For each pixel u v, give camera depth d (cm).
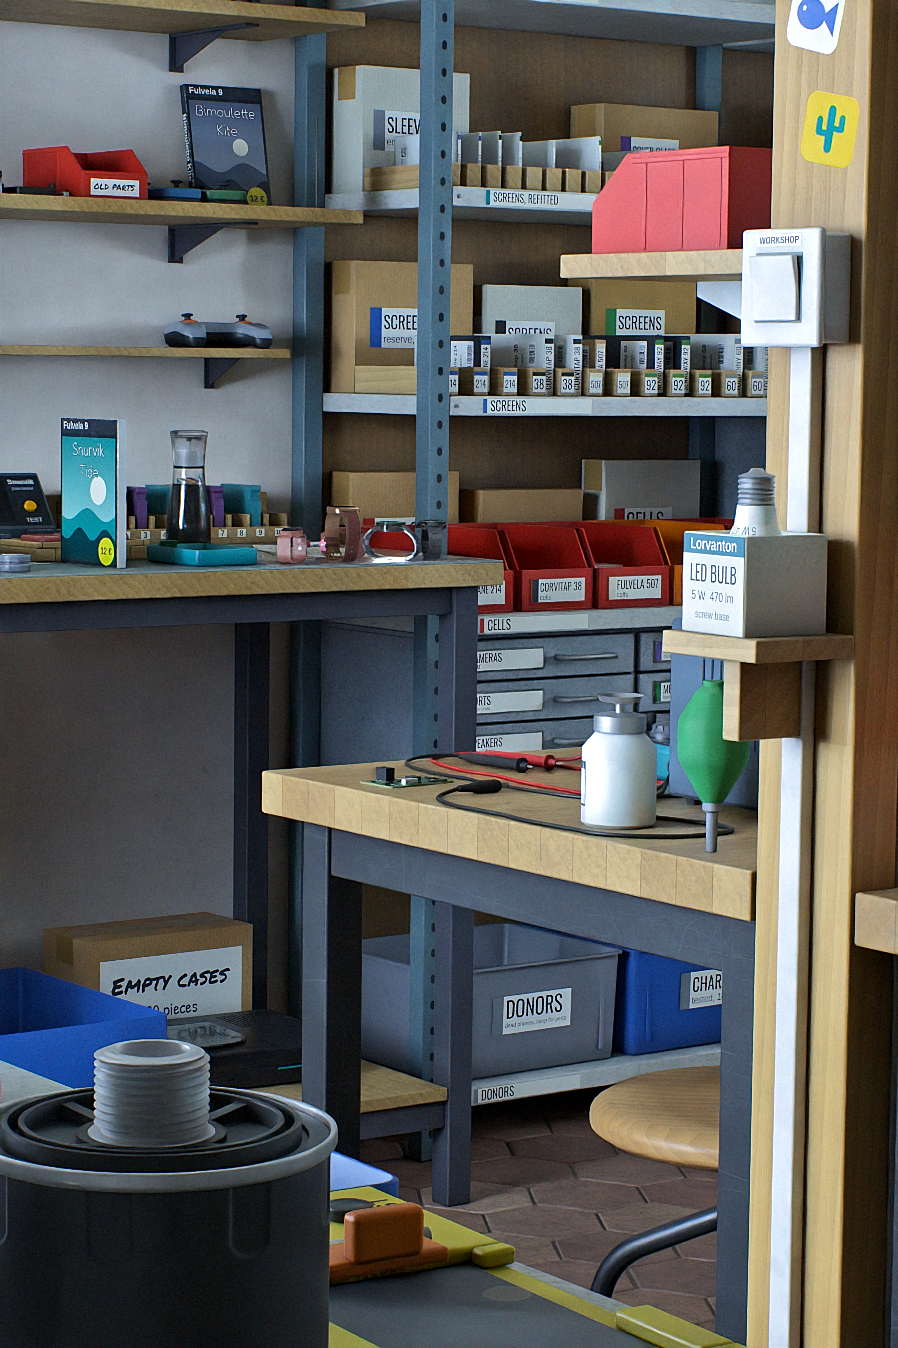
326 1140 66.6
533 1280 92.1
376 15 484.1
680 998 498.5
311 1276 66.3
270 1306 65.2
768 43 518.3
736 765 238.2
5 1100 122.3
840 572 222.6
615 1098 291.0
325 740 489.3
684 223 236.6
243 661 479.4
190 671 481.6
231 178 473.8
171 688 479.9
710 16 481.2
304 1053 286.5
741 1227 238.3
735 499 528.1
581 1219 437.3
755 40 519.0
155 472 475.2
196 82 473.8
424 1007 465.1
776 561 218.8
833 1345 226.8
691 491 523.9
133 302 470.6
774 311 221.3
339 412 490.3
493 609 470.7
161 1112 66.4
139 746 477.6
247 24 452.9
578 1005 487.0
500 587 470.9
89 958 453.7
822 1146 226.8
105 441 407.5
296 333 484.2
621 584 483.6
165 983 461.7
